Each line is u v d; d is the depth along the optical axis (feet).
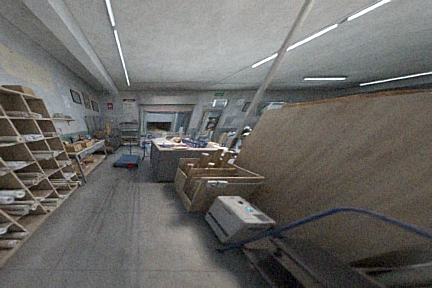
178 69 8.485
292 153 3.156
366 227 2.129
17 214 3.136
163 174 6.257
